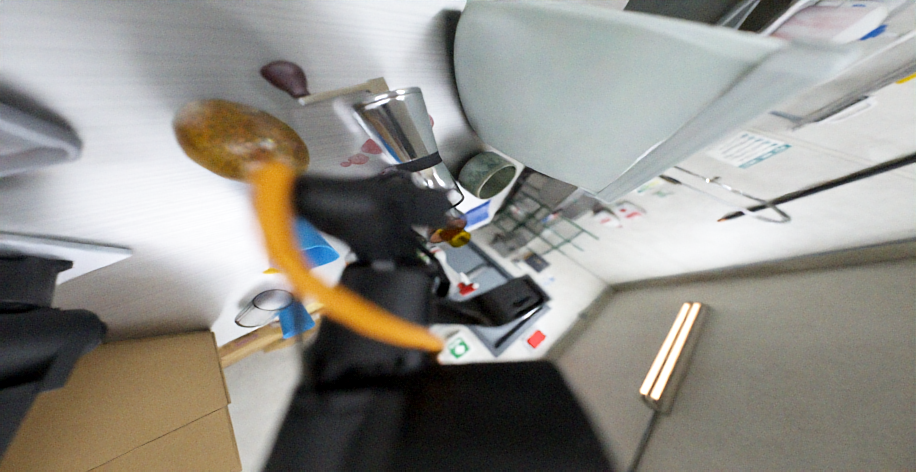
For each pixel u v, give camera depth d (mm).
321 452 50
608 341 1803
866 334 856
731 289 1524
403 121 161
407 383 63
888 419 642
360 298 80
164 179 156
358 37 147
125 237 175
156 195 162
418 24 159
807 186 1124
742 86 93
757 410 836
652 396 1065
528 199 2825
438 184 216
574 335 2197
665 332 1513
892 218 1003
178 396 281
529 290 107
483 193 438
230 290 316
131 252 184
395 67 176
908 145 877
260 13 116
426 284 102
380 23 147
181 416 270
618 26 105
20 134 97
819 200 1124
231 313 375
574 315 2353
